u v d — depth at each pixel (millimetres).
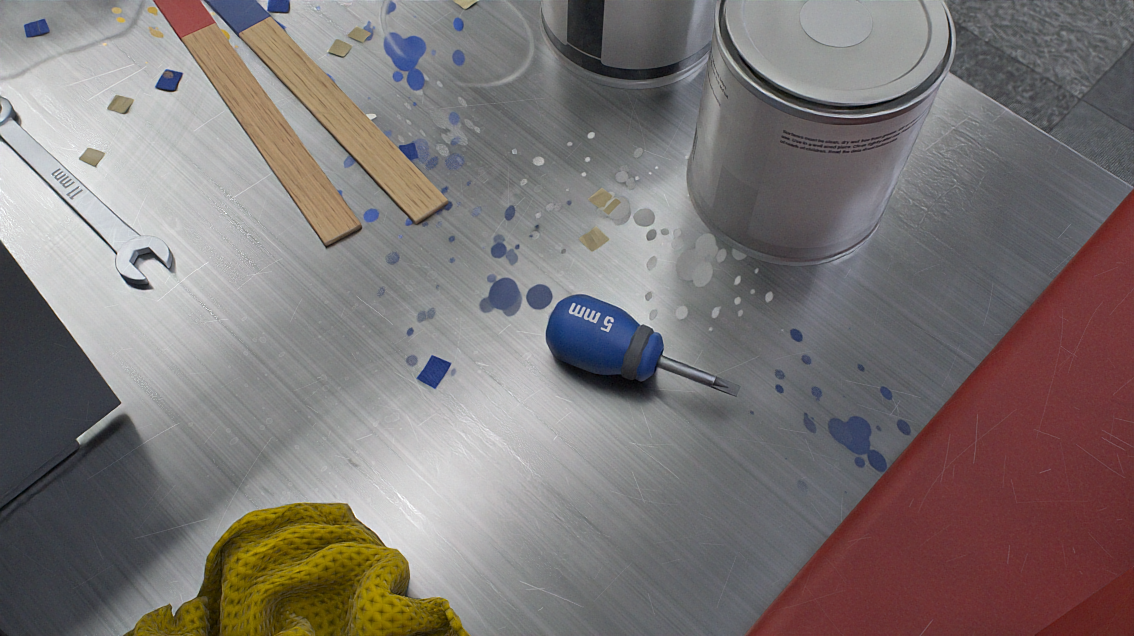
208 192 600
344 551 478
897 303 573
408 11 669
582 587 496
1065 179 615
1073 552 436
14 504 511
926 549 435
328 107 626
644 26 601
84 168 607
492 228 592
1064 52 1811
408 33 661
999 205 605
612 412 539
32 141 609
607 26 604
